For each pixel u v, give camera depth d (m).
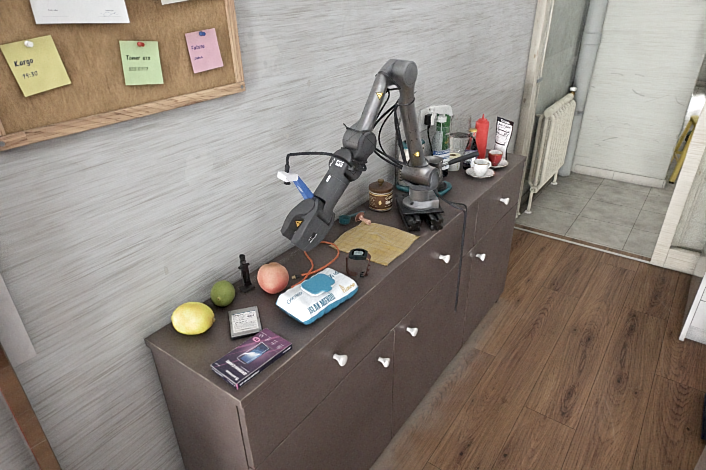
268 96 1.205
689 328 2.189
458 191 1.772
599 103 3.699
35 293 0.876
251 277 1.298
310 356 1.093
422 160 1.471
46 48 0.775
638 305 2.431
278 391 1.026
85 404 1.022
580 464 1.666
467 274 1.874
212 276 1.215
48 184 0.844
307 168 1.405
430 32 1.770
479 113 2.371
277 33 1.173
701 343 2.183
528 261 2.811
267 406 1.008
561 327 2.293
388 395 1.544
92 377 1.017
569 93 3.424
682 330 2.181
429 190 1.506
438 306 1.703
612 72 3.568
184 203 1.085
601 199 3.534
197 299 1.195
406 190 1.763
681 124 3.451
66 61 0.806
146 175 0.990
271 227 1.347
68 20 0.784
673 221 2.593
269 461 1.073
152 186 1.008
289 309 1.112
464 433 1.782
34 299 0.878
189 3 0.955
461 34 1.979
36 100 0.786
